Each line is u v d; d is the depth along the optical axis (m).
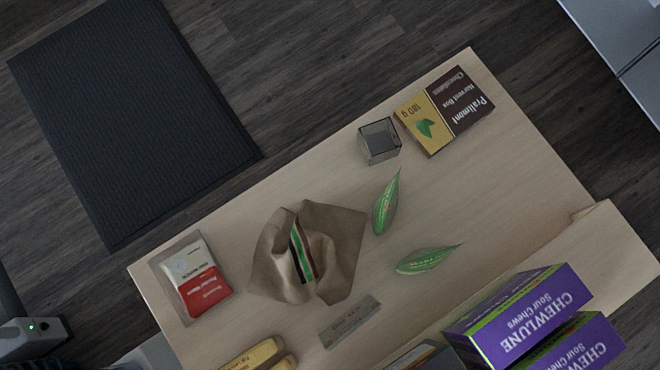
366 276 1.155
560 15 2.153
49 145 2.051
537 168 1.209
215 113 2.063
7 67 2.139
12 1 2.217
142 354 1.248
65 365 1.697
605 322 0.750
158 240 1.950
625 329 1.842
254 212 1.195
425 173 1.211
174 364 1.830
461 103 1.213
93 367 1.842
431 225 1.181
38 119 2.076
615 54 1.852
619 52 1.854
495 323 0.753
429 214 1.187
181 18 2.178
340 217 1.175
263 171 2.009
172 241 1.182
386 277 1.154
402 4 2.177
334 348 1.119
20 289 1.914
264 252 1.166
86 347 1.860
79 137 2.048
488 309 0.843
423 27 2.149
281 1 2.190
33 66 2.129
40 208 1.988
